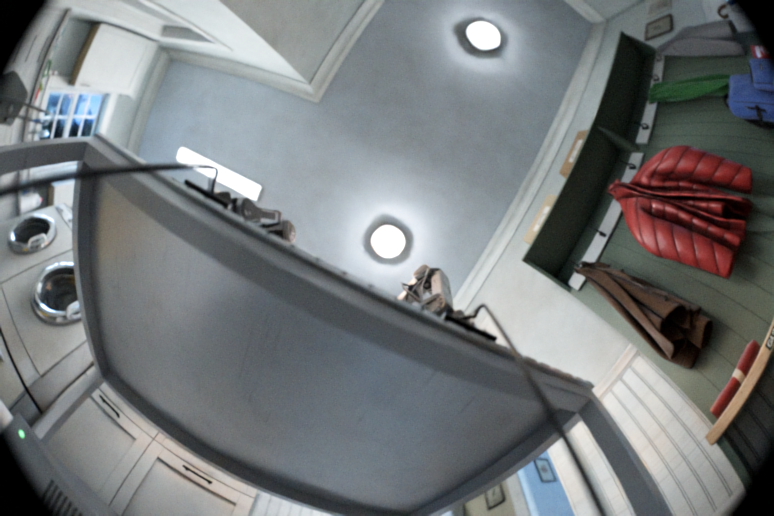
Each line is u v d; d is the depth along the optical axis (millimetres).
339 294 363
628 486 203
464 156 2161
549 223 1313
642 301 654
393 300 409
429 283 866
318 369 454
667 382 504
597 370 864
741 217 324
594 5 1353
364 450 533
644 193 796
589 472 585
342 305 359
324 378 460
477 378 395
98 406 469
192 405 528
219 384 487
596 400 424
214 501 514
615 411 660
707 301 442
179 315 436
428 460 545
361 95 2024
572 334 1120
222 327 437
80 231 348
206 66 1858
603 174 1212
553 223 1312
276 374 464
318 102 2035
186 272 406
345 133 2126
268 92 2002
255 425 526
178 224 329
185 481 513
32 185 64
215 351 457
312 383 466
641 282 734
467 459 546
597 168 1204
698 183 523
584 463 636
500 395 469
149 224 379
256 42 1096
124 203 366
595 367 883
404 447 525
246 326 433
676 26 506
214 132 2101
